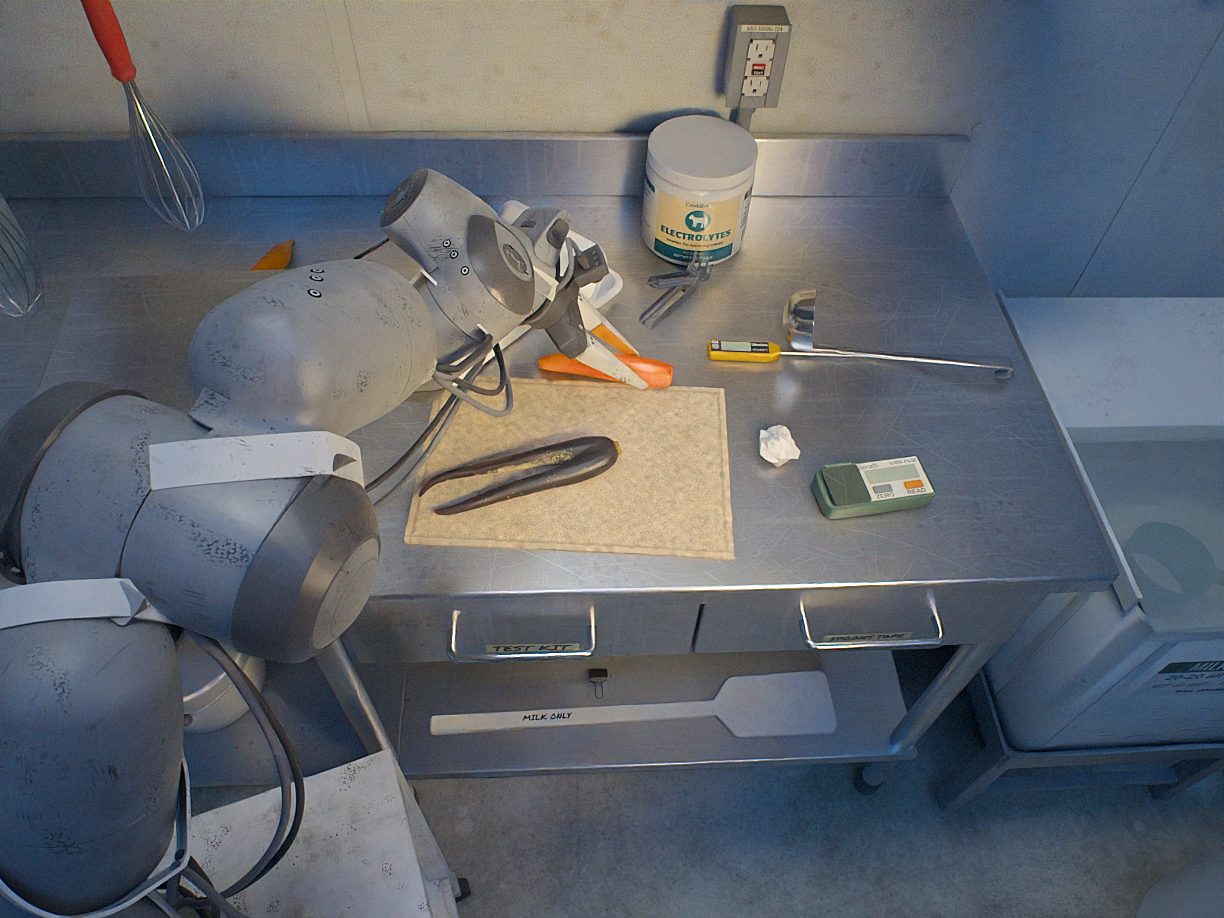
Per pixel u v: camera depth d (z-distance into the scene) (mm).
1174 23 1197
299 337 487
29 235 1249
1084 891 1607
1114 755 1444
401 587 929
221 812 954
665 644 1072
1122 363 1376
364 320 531
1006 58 1228
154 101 1213
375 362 535
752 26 1113
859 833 1656
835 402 1112
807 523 999
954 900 1590
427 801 1662
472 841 1622
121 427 468
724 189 1161
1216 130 1335
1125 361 1379
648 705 1529
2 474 458
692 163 1158
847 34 1190
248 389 484
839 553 976
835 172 1338
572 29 1166
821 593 971
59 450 458
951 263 1287
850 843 1645
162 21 1127
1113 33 1205
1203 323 1441
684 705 1532
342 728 1499
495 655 993
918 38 1199
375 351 535
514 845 1621
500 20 1151
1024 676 1396
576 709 1520
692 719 1533
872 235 1319
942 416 1105
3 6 1099
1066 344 1397
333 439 491
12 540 457
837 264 1275
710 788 1698
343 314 518
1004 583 966
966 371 1154
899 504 999
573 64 1205
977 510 1018
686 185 1152
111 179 1281
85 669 422
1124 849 1654
